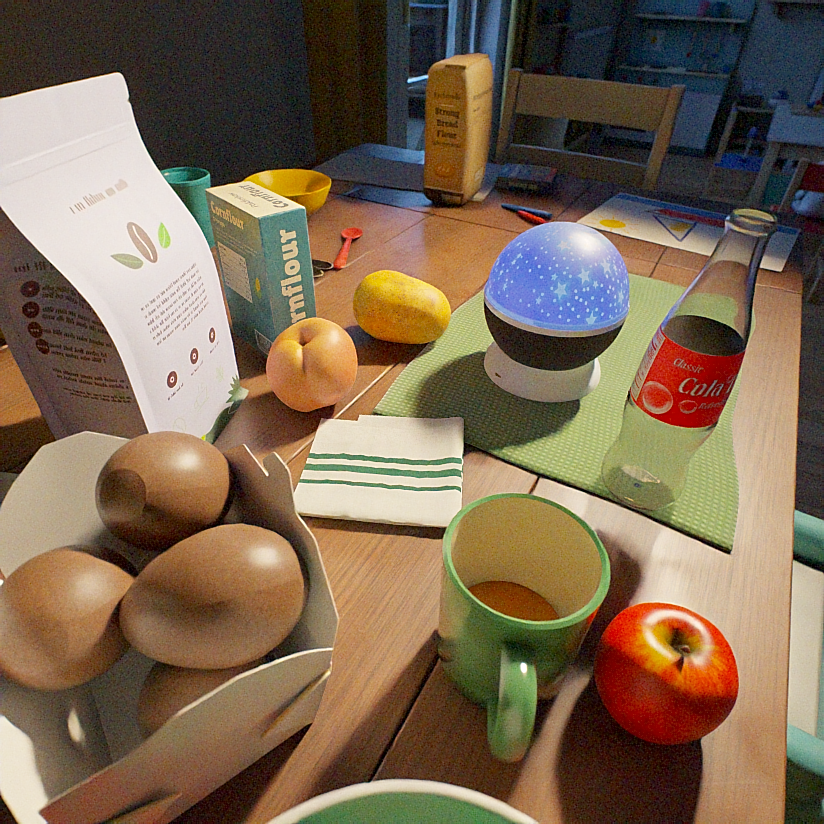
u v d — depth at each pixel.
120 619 0.226
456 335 0.599
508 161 1.301
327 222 0.869
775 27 3.862
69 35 1.053
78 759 0.242
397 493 0.413
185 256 0.394
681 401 0.340
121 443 0.290
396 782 0.165
